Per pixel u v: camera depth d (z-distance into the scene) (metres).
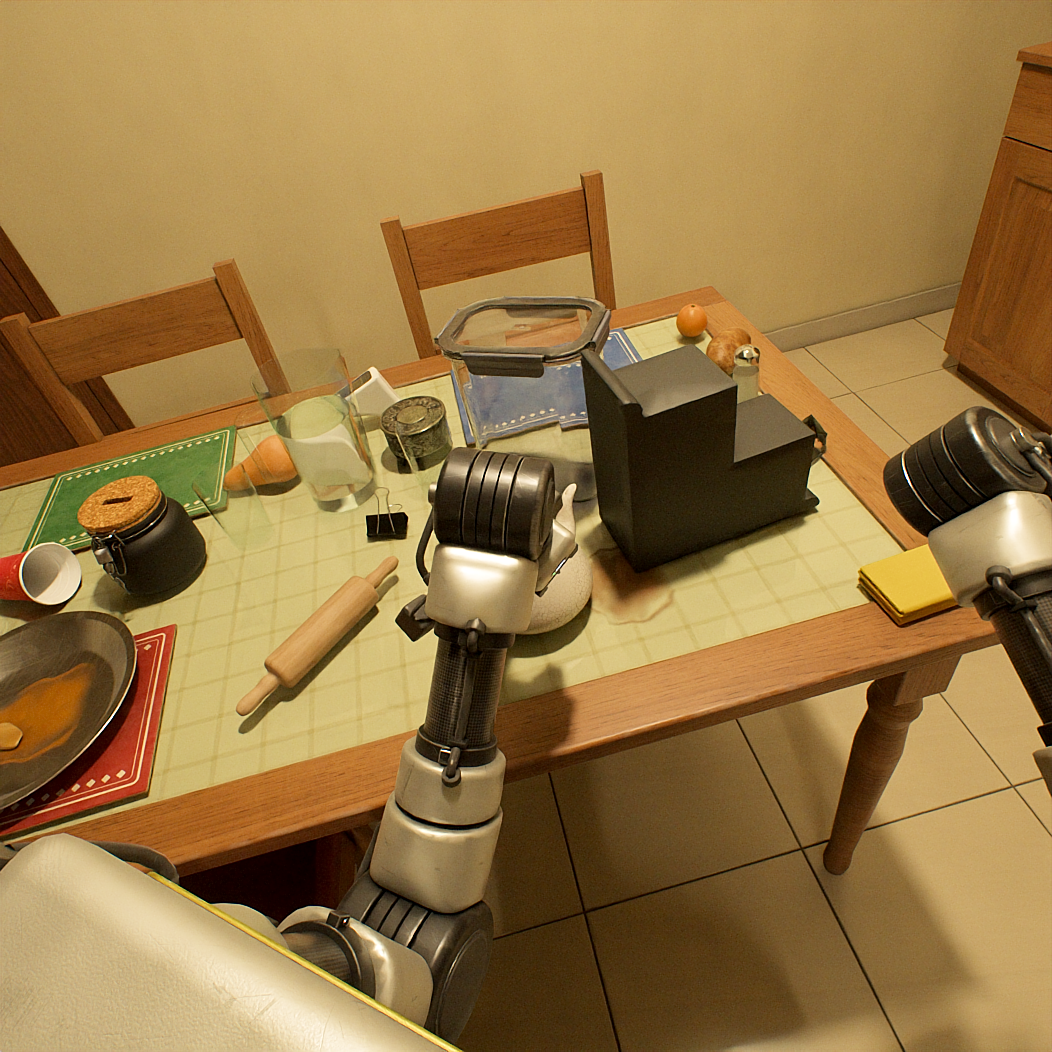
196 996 0.103
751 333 1.100
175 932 0.110
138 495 0.837
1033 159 1.636
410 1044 0.097
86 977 0.107
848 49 1.813
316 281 1.918
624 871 1.259
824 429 0.902
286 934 0.353
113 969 0.107
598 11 1.646
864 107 1.917
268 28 1.540
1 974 0.109
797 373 1.001
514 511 0.433
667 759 1.398
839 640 0.672
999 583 0.399
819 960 1.113
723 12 1.700
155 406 2.056
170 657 0.797
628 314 1.211
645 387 0.664
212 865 0.634
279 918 0.844
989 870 1.165
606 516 0.815
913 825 1.234
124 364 1.266
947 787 1.272
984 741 1.320
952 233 2.231
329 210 1.807
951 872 1.172
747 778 1.344
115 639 0.800
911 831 1.228
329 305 1.968
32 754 0.726
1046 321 1.720
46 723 0.749
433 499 0.469
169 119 1.610
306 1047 0.096
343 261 1.898
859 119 1.936
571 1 1.622
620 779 1.384
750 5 1.702
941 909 1.136
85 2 1.451
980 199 2.173
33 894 0.118
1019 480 0.419
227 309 1.252
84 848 0.127
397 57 1.623
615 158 1.870
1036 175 1.639
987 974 1.065
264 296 1.915
